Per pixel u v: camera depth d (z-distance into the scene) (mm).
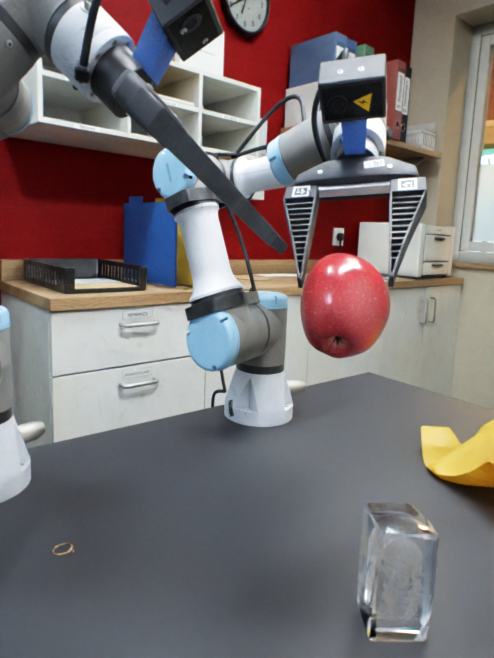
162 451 754
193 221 775
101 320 1345
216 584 476
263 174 815
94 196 1737
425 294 2466
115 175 1777
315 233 2525
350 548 541
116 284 1516
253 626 427
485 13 2612
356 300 397
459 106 2804
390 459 765
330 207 2573
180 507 604
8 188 1551
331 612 447
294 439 822
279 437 827
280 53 2207
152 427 843
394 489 674
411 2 2787
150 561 504
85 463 704
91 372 1347
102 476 670
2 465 597
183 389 1559
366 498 647
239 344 751
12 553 505
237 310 768
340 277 401
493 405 2636
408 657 403
